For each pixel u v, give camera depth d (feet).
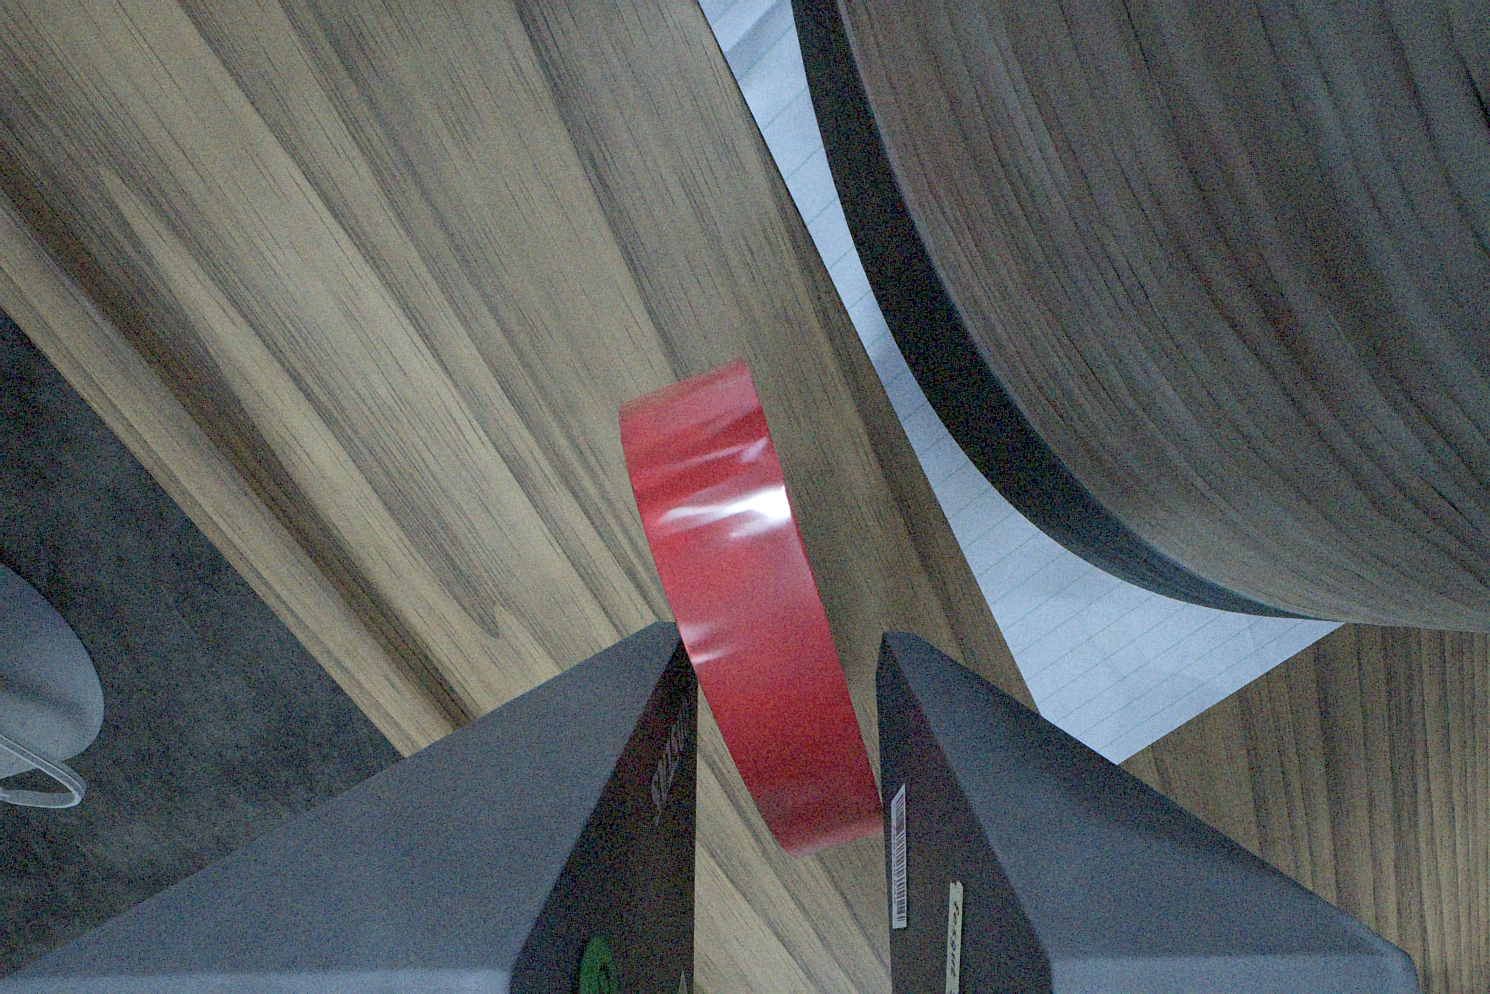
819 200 0.384
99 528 2.332
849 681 0.523
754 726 0.302
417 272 0.387
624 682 0.256
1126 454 0.217
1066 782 0.204
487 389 0.416
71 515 2.307
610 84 0.357
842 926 0.636
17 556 2.352
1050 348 0.200
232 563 0.421
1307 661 0.546
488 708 0.511
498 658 0.494
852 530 0.471
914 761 0.272
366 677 0.459
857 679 0.523
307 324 0.394
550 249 0.387
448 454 0.431
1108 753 0.569
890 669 0.331
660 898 0.256
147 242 0.372
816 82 0.248
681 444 0.275
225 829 2.898
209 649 2.547
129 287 0.380
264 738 2.724
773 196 0.384
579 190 0.376
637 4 0.344
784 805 0.338
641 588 0.478
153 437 0.386
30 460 2.225
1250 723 0.568
